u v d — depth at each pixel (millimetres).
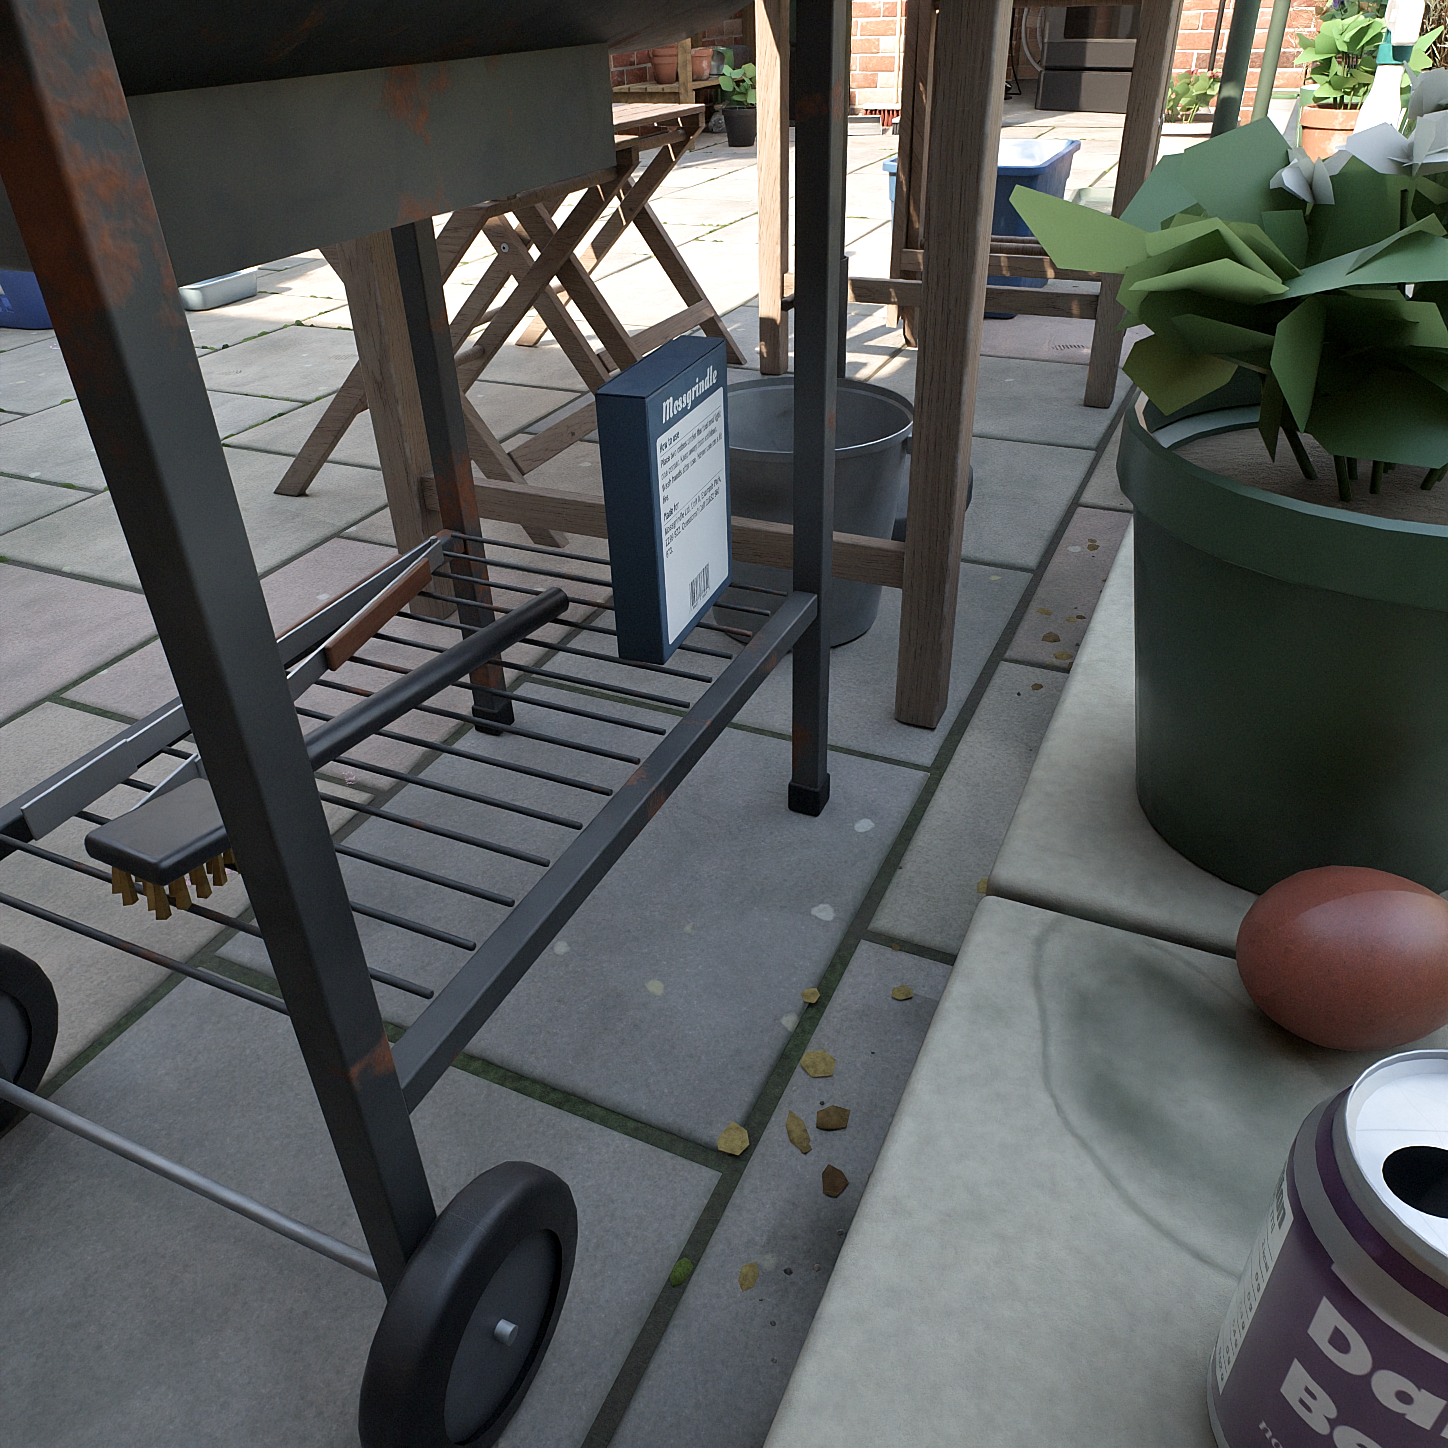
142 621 1370
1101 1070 373
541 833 1002
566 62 637
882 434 1278
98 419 318
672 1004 829
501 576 1444
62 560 1531
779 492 1132
